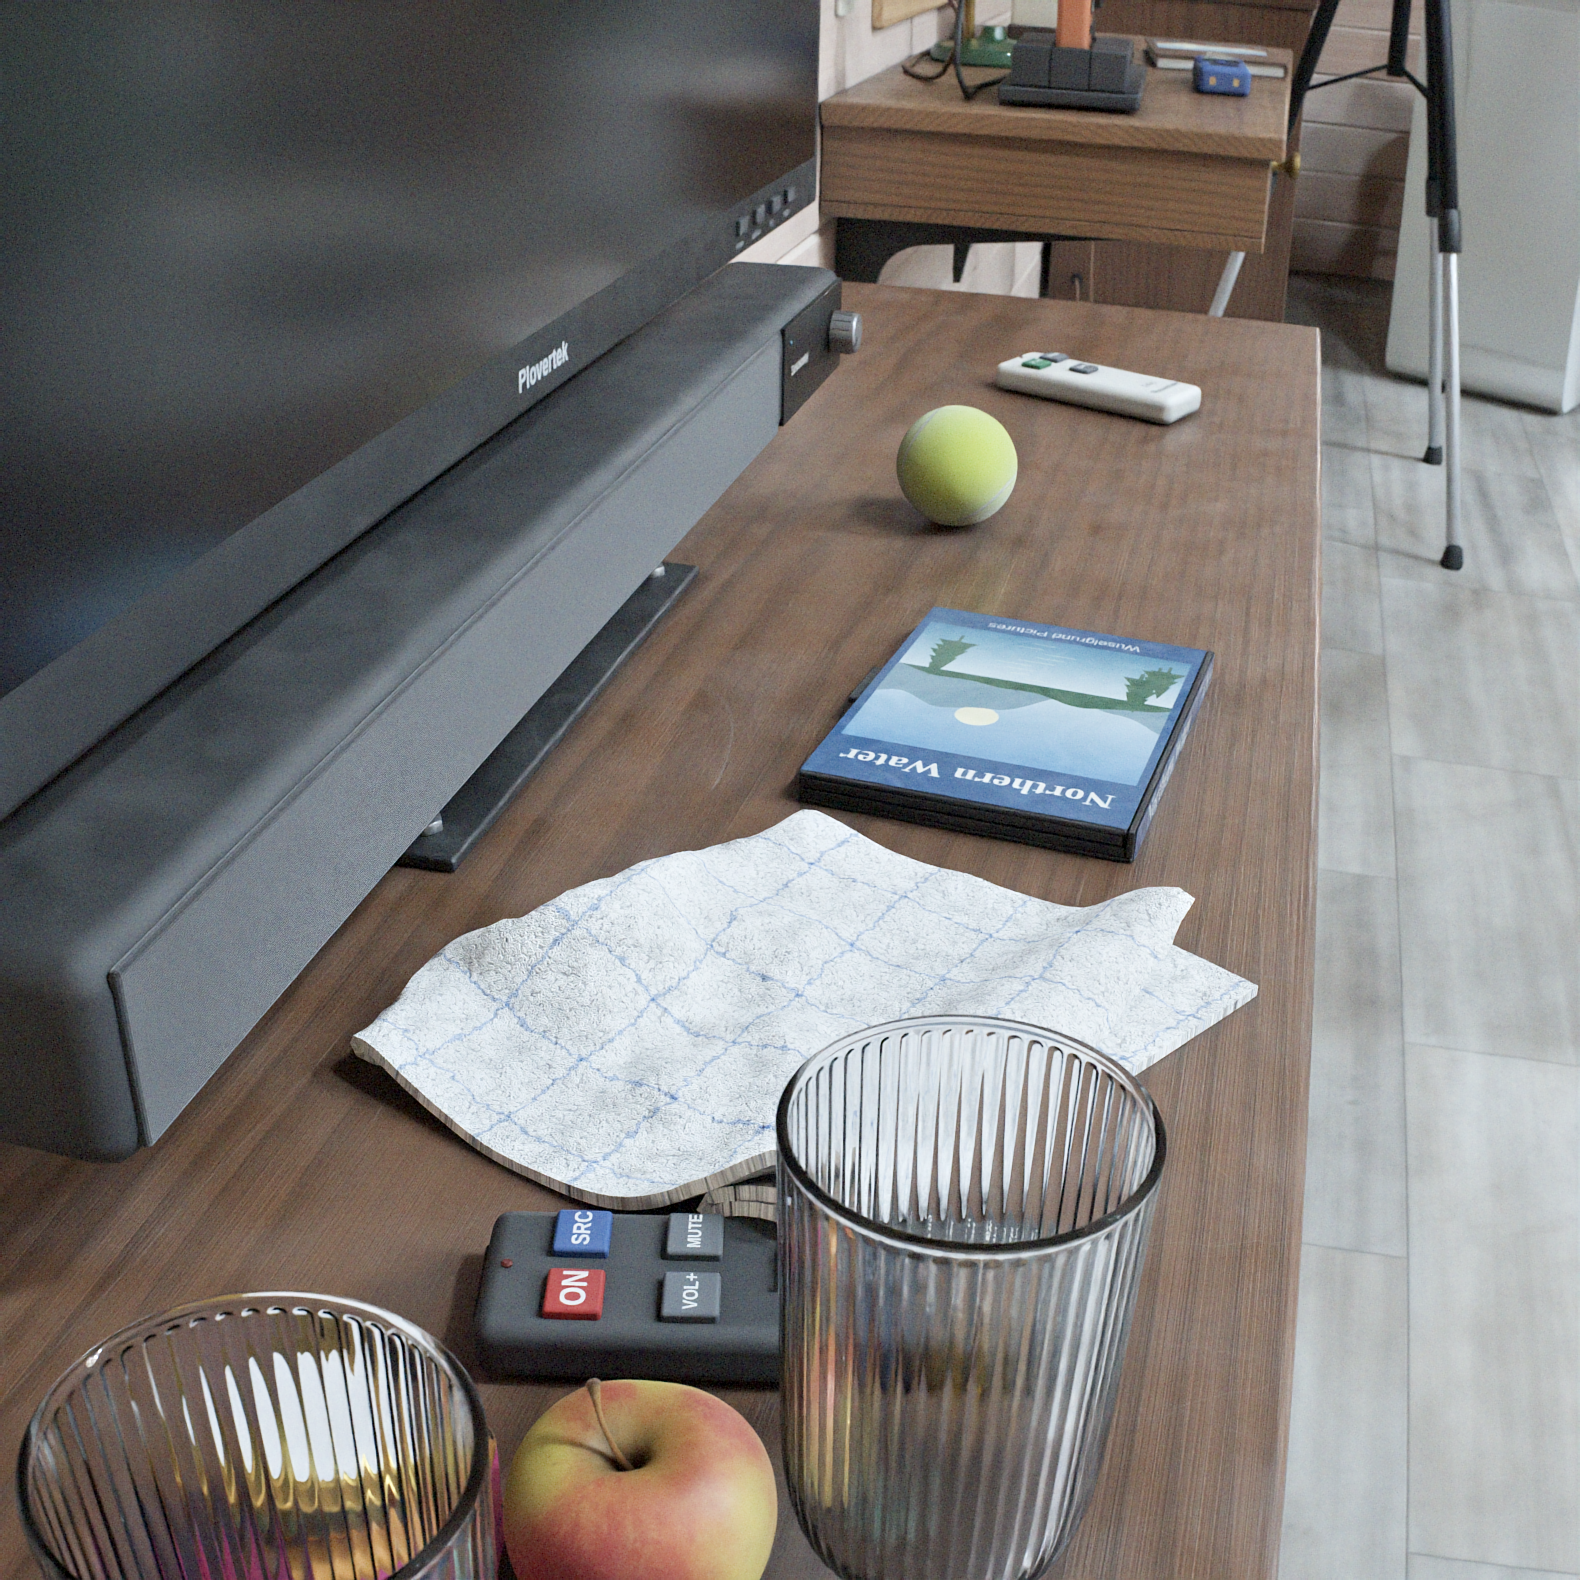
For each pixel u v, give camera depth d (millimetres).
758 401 995
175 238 505
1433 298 3057
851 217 1767
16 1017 467
